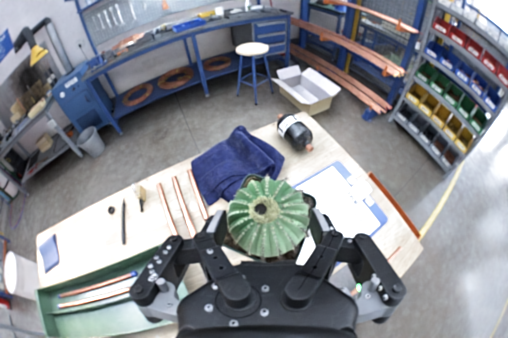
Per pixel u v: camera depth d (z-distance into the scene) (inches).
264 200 6.08
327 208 17.58
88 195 55.79
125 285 13.57
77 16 43.65
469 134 38.48
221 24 60.47
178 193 19.07
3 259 26.63
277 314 2.48
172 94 87.93
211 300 2.80
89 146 61.16
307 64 98.30
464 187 45.64
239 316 2.47
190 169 20.86
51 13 32.75
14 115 43.95
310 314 2.39
